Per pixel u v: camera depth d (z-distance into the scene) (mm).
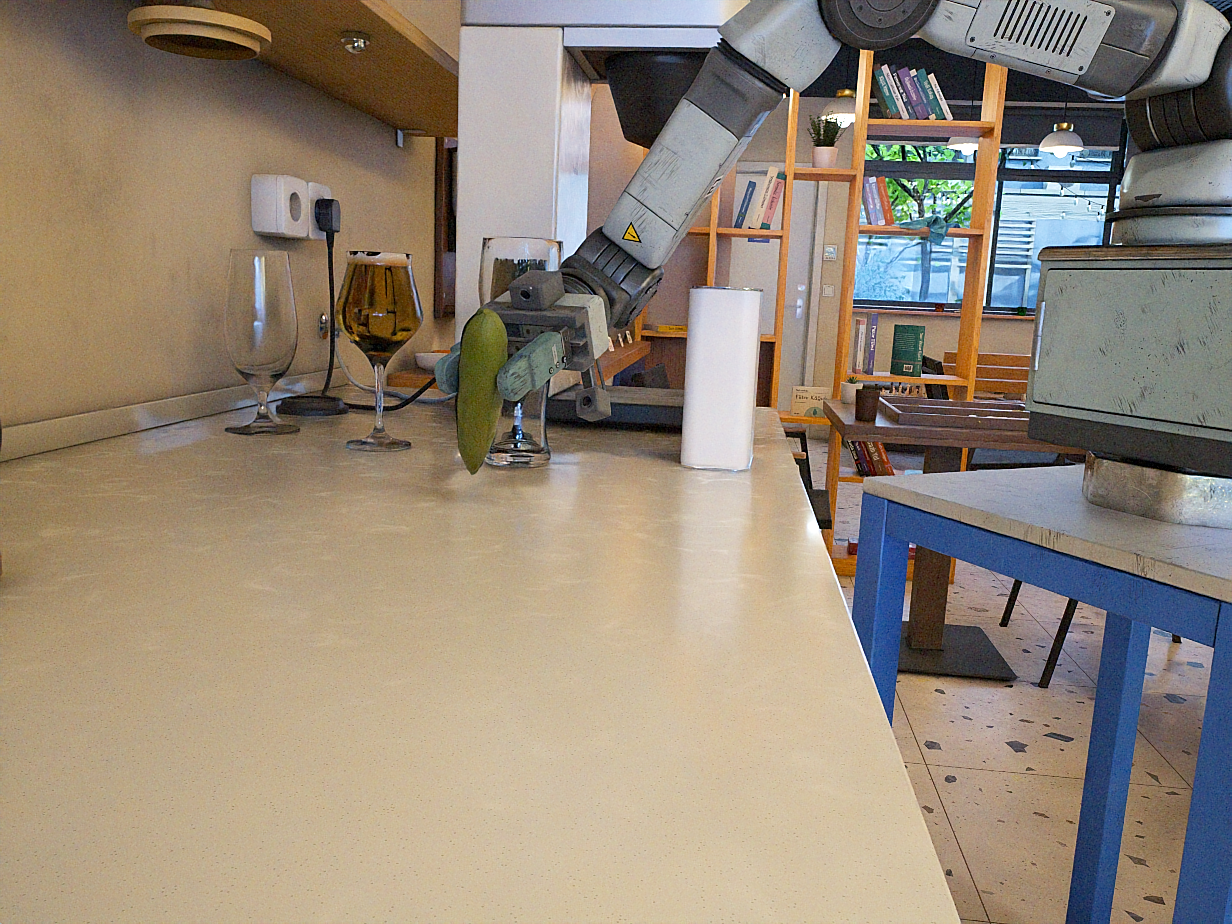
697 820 329
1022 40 798
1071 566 793
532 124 1198
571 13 1170
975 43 794
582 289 825
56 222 944
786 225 3694
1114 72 825
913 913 284
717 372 977
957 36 789
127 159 1047
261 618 505
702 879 296
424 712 403
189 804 326
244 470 888
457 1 2174
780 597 579
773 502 848
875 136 7310
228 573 579
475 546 663
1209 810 695
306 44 1209
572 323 772
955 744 2440
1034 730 2541
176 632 481
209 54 1000
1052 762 2365
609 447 1109
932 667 2897
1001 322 7386
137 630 481
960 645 3096
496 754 370
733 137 812
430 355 1971
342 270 1634
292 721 390
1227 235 841
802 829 327
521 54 1186
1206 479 838
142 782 338
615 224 869
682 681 447
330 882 287
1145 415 860
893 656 1026
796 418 3810
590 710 412
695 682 447
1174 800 2206
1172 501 850
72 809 319
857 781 361
